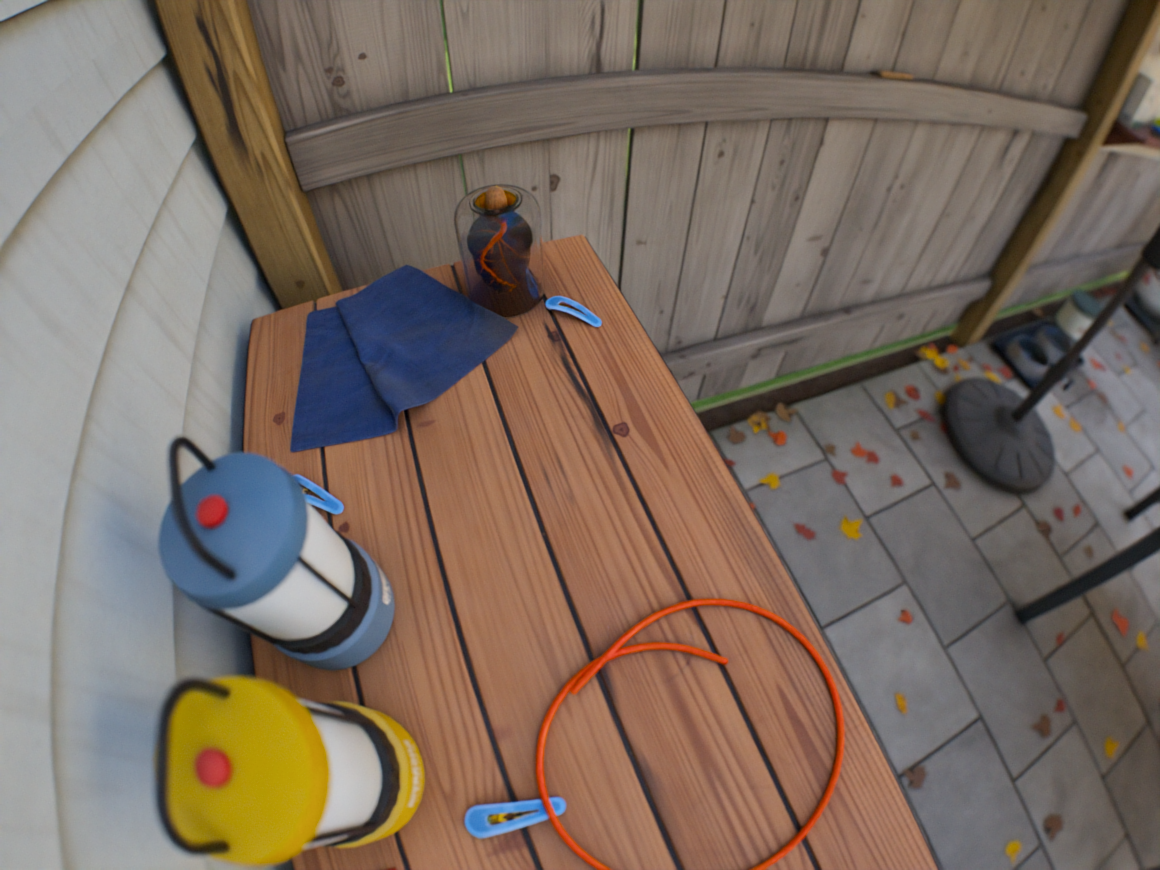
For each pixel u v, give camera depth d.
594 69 0.717
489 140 0.722
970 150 1.115
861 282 1.424
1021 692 1.103
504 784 0.322
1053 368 1.320
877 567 1.342
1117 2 0.768
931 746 1.048
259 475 0.260
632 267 1.089
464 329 0.570
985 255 1.558
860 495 1.477
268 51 0.522
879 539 1.400
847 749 0.333
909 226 1.291
